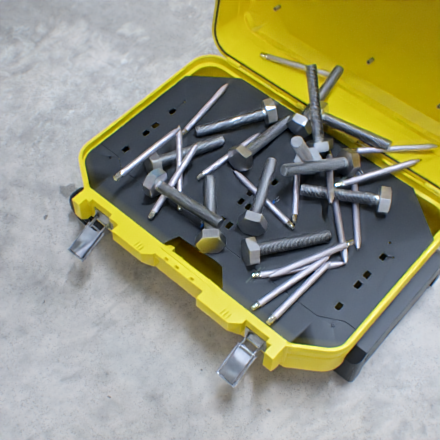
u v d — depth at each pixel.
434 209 1.157
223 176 1.158
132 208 1.121
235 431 1.075
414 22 1.125
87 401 1.094
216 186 1.147
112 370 1.121
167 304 1.183
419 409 1.101
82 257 1.126
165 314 1.173
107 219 1.124
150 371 1.121
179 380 1.114
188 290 1.088
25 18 1.528
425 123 1.199
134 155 1.177
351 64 1.240
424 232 1.110
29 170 1.321
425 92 1.176
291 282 1.042
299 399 1.103
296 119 1.174
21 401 1.093
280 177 1.160
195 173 1.160
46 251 1.231
